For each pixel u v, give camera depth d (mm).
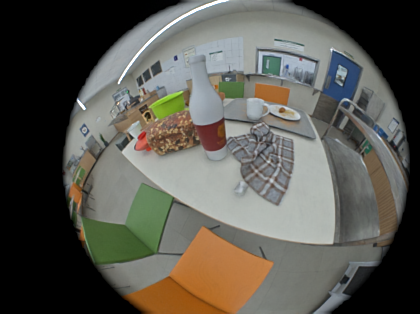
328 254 484
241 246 696
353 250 360
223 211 220
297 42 756
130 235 296
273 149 286
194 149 348
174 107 426
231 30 890
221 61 1726
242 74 1738
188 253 336
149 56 1347
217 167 296
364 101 732
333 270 331
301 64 3042
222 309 138
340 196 351
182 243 689
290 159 300
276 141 295
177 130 275
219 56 1599
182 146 332
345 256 371
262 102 370
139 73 1976
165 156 336
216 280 258
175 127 265
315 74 1211
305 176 264
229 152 330
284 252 622
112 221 625
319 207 203
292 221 194
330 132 1742
